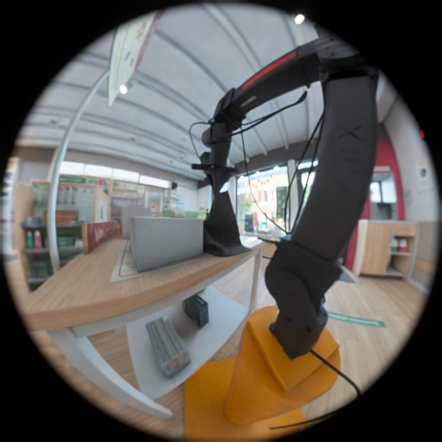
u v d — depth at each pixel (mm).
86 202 831
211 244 261
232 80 756
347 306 501
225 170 281
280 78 73
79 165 1256
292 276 72
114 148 1725
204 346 304
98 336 278
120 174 2109
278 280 82
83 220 725
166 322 317
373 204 795
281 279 79
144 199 2931
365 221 811
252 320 125
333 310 535
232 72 646
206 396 158
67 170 1046
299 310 62
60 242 499
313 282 63
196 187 4571
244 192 2971
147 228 151
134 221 134
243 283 1214
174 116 1316
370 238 740
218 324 429
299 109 988
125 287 95
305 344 57
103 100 548
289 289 72
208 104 1147
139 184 2761
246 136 1863
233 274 1456
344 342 243
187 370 193
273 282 85
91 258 141
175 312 485
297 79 64
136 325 336
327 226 61
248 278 1332
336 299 640
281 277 80
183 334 353
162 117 1275
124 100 747
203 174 3914
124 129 1225
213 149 225
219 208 309
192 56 430
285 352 67
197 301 445
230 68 595
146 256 149
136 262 136
